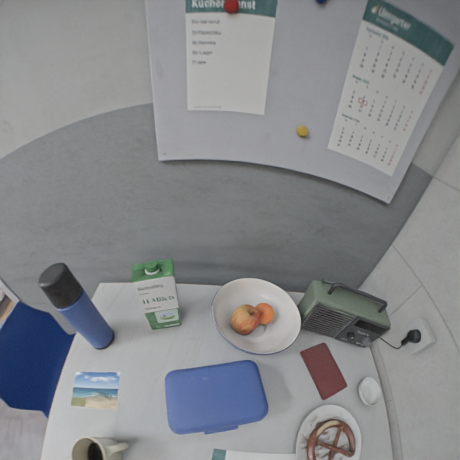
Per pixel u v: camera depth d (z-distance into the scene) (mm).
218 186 369
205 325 531
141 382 438
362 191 295
